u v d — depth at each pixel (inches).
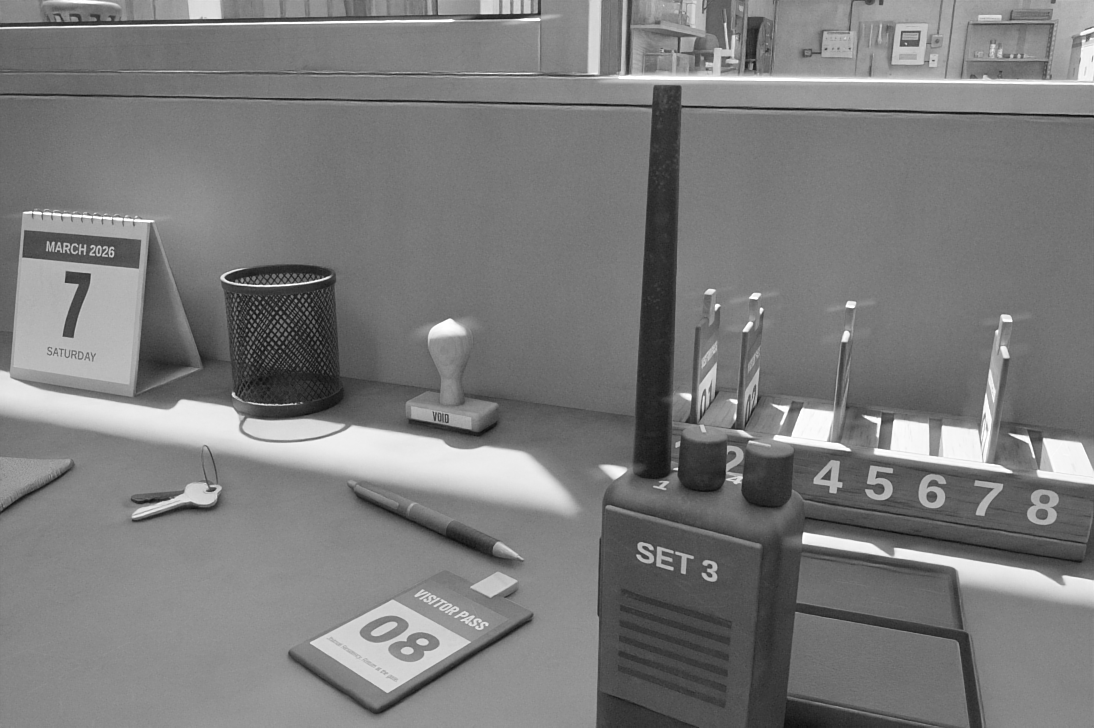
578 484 22.54
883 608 17.12
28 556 18.85
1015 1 413.78
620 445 24.98
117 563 18.63
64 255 29.15
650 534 10.97
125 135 31.07
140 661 15.52
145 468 23.17
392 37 27.00
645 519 10.96
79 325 28.97
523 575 18.38
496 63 26.12
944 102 22.28
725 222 24.85
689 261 25.49
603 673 11.88
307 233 29.60
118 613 16.90
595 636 16.38
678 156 10.39
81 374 28.95
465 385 29.09
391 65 27.26
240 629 16.46
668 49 254.83
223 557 18.92
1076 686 15.12
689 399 23.15
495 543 18.91
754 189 24.34
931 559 19.15
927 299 23.59
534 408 27.72
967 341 23.53
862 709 13.69
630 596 11.33
